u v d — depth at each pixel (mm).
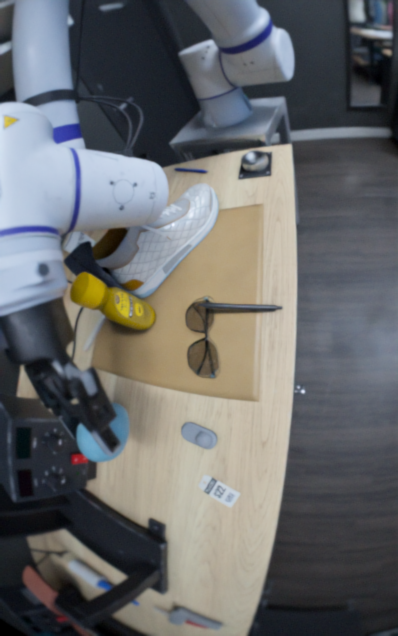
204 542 161
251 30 315
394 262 1087
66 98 195
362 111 1478
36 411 204
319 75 1281
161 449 269
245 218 464
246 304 348
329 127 1697
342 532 452
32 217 122
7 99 267
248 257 413
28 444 147
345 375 892
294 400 898
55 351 128
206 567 123
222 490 217
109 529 153
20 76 126
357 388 844
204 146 676
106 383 352
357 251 1185
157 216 286
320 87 1372
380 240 1176
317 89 1393
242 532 169
